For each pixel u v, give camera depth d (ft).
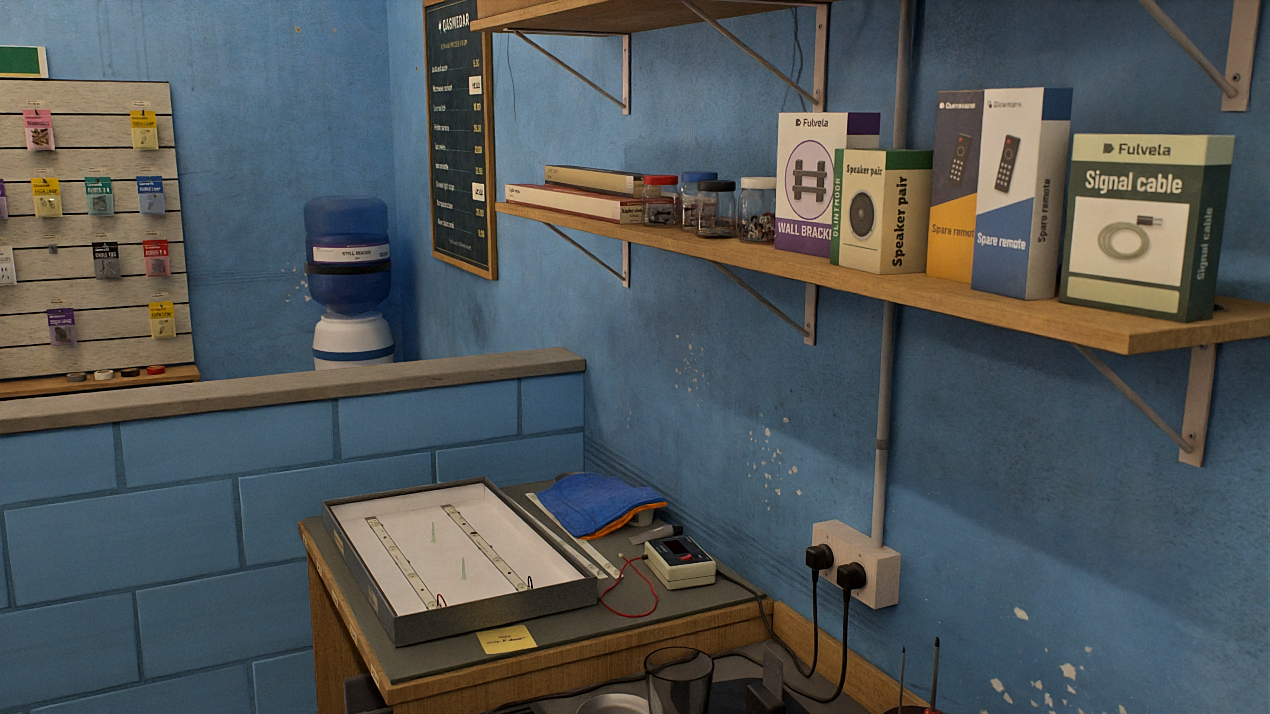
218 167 11.420
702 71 5.986
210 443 6.792
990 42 4.080
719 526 6.308
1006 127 3.227
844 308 5.041
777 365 5.595
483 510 6.906
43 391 10.628
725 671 5.348
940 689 4.693
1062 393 3.932
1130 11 3.528
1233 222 3.279
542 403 7.792
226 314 11.750
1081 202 3.079
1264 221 3.192
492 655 5.095
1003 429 4.210
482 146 9.305
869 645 5.119
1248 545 3.337
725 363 6.067
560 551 5.933
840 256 3.955
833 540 5.064
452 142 10.059
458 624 5.251
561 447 7.936
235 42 11.255
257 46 11.359
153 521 6.727
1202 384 3.402
